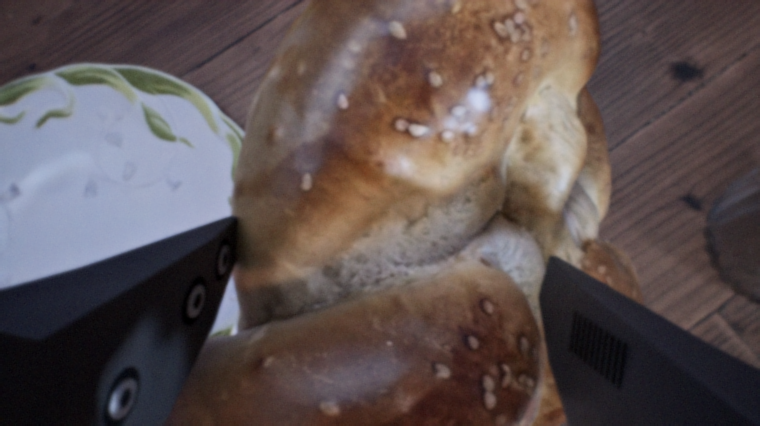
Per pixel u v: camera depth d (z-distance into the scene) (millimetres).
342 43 101
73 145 299
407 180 105
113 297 69
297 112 103
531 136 129
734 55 289
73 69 290
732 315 256
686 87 287
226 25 323
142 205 290
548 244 140
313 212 103
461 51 99
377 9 100
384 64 99
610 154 281
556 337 104
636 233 270
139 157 295
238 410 92
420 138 102
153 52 323
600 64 294
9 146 297
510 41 102
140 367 79
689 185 274
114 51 325
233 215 114
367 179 102
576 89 135
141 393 81
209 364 101
